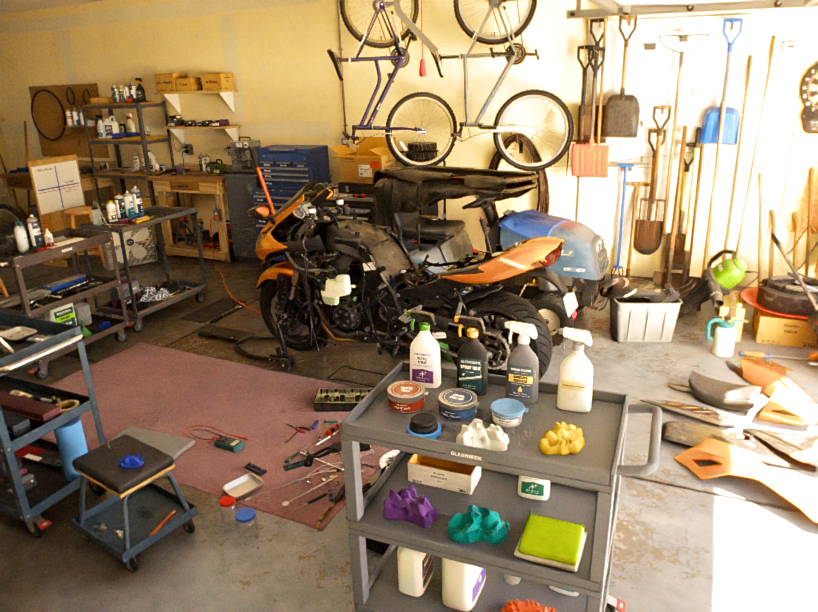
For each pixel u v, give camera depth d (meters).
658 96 4.989
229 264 6.762
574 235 4.378
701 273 5.015
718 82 4.787
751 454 3.115
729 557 2.502
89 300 5.758
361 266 3.722
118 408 3.801
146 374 4.240
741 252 5.124
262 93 6.502
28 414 2.713
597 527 1.648
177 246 7.017
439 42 5.590
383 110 6.015
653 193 5.103
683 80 4.880
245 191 6.440
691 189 4.949
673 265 5.292
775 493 2.871
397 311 3.702
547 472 1.652
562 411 1.958
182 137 7.088
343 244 3.754
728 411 3.579
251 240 6.610
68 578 2.490
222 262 6.846
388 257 3.798
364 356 4.435
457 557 1.862
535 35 5.243
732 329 4.204
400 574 2.138
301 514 2.830
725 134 4.799
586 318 4.999
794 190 4.817
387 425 1.909
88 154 7.776
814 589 2.327
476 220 5.985
